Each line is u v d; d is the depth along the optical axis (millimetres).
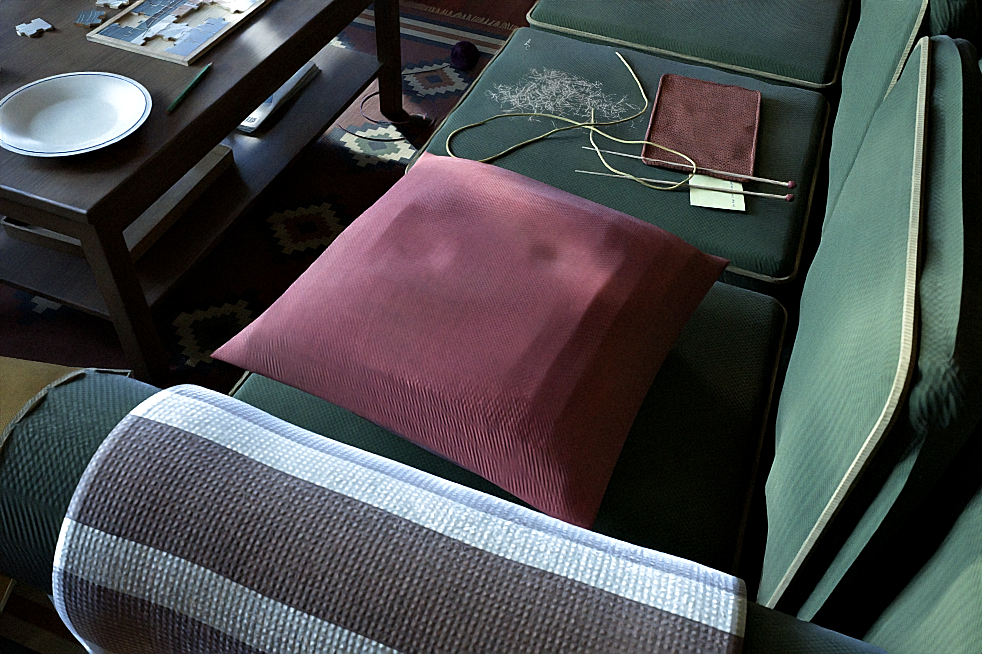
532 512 640
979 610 480
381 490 616
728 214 1194
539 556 582
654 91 1409
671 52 1555
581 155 1275
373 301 831
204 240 1548
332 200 1866
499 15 2507
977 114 716
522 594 559
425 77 2238
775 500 716
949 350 516
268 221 1808
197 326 1591
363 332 819
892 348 540
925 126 693
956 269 553
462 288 842
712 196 1211
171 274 1483
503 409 770
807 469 647
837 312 660
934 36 810
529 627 546
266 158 1728
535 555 582
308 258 1734
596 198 1215
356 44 2342
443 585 563
